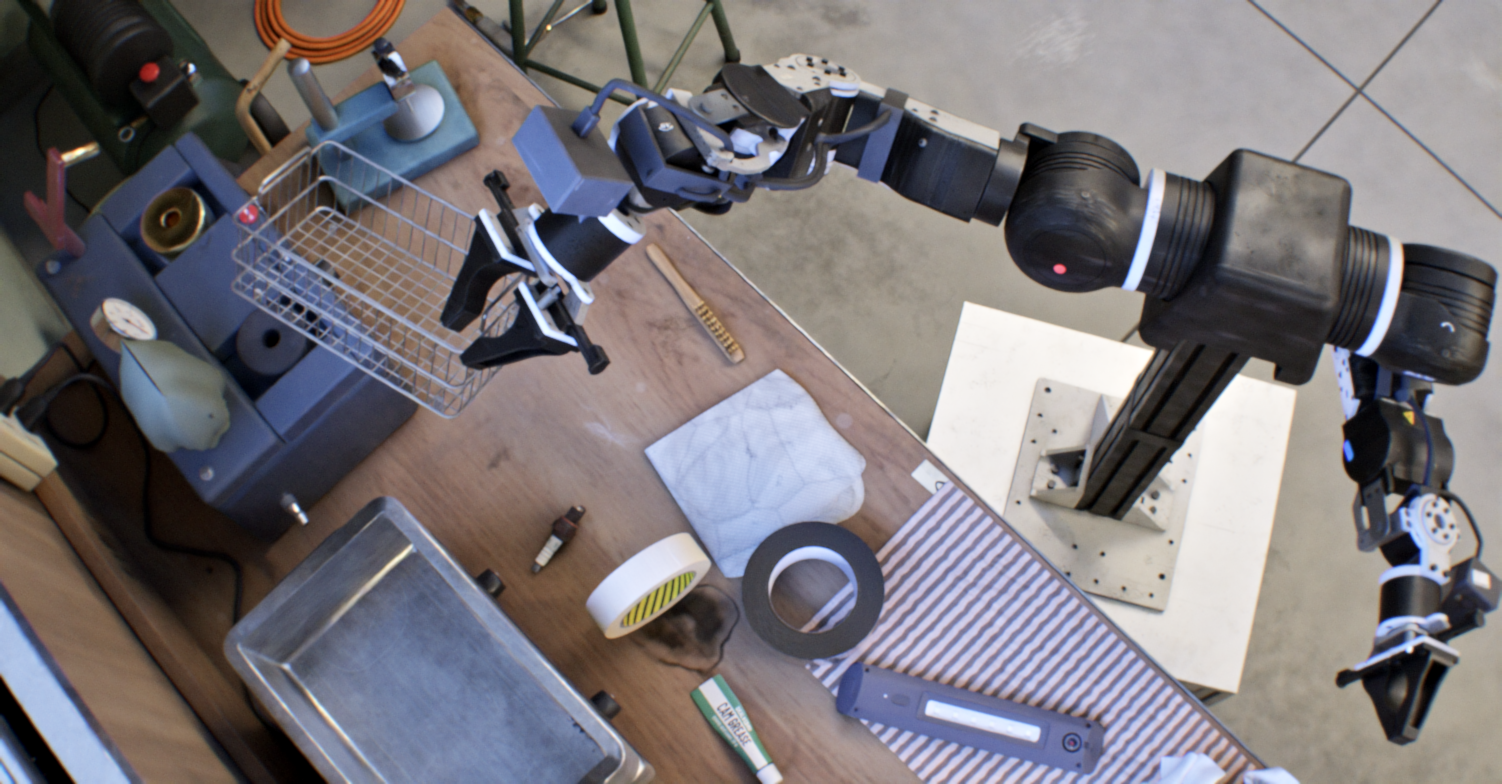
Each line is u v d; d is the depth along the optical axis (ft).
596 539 4.445
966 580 4.371
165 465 4.549
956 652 4.296
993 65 8.311
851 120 3.731
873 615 4.181
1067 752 4.112
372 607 4.029
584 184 2.879
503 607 4.375
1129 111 8.195
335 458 4.364
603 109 8.258
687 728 4.240
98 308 3.888
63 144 8.305
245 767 3.823
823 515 4.447
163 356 3.683
